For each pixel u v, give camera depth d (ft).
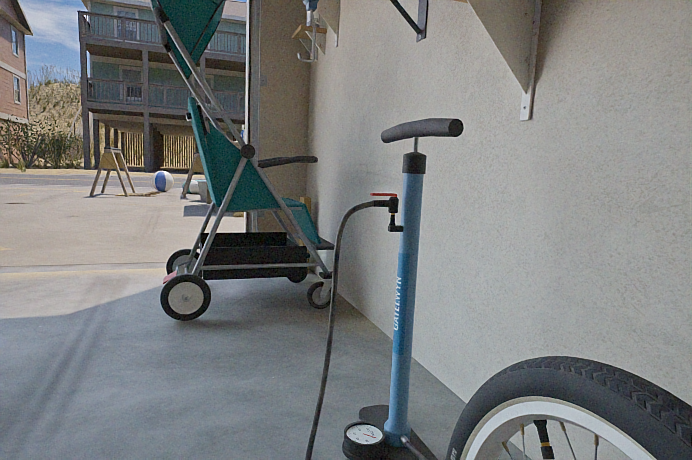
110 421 3.097
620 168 2.284
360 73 5.676
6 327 4.698
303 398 3.519
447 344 3.810
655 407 1.031
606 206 2.361
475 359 3.441
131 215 14.626
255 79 7.410
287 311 5.616
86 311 5.295
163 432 2.998
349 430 2.926
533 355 2.864
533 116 2.854
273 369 3.998
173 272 5.865
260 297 6.162
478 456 1.613
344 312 5.675
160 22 4.967
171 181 26.343
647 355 2.155
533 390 1.363
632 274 2.225
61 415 3.143
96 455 2.736
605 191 2.366
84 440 2.877
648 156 2.145
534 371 1.372
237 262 5.409
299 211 6.095
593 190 2.436
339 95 6.456
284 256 5.594
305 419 3.227
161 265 7.797
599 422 1.162
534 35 2.811
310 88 7.956
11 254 8.143
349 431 2.915
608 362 2.354
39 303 5.508
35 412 3.166
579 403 1.207
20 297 5.708
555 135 2.685
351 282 6.024
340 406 3.424
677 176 2.019
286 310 5.654
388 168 4.904
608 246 2.351
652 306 2.130
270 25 7.654
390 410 2.918
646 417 1.031
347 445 2.815
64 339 4.454
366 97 5.491
